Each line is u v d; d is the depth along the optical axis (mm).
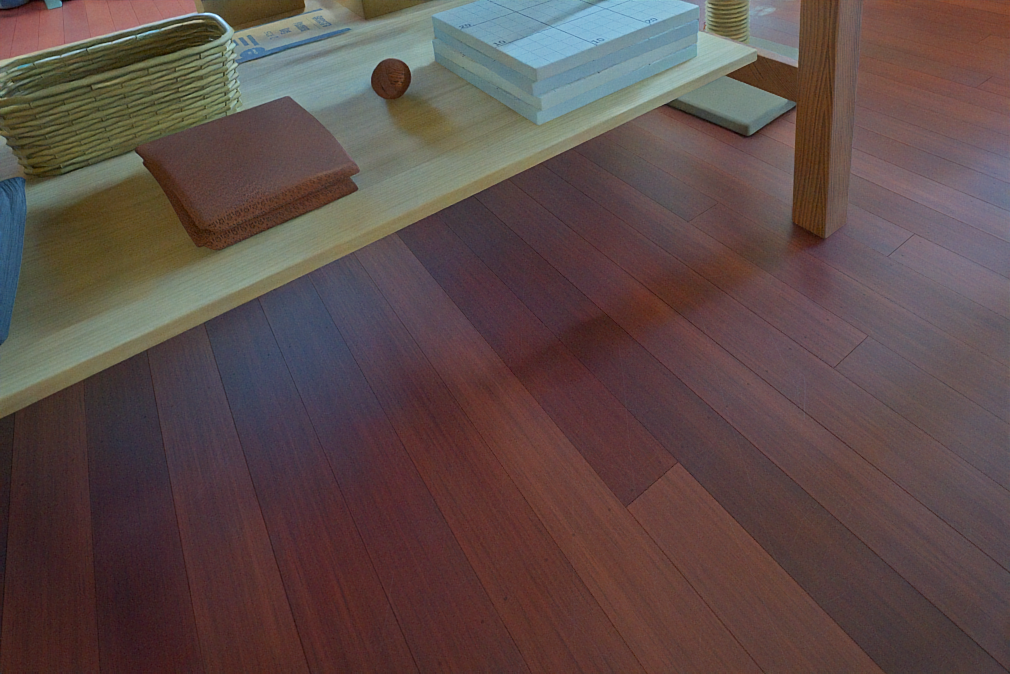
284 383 868
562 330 907
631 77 952
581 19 994
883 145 1245
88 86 856
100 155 888
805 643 566
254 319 981
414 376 860
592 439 756
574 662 569
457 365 869
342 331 943
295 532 691
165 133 930
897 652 555
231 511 718
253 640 605
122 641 614
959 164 1169
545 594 618
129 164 878
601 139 1361
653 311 923
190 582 656
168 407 850
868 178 1156
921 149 1222
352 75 1083
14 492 762
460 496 710
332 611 621
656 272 993
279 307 999
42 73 959
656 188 1188
